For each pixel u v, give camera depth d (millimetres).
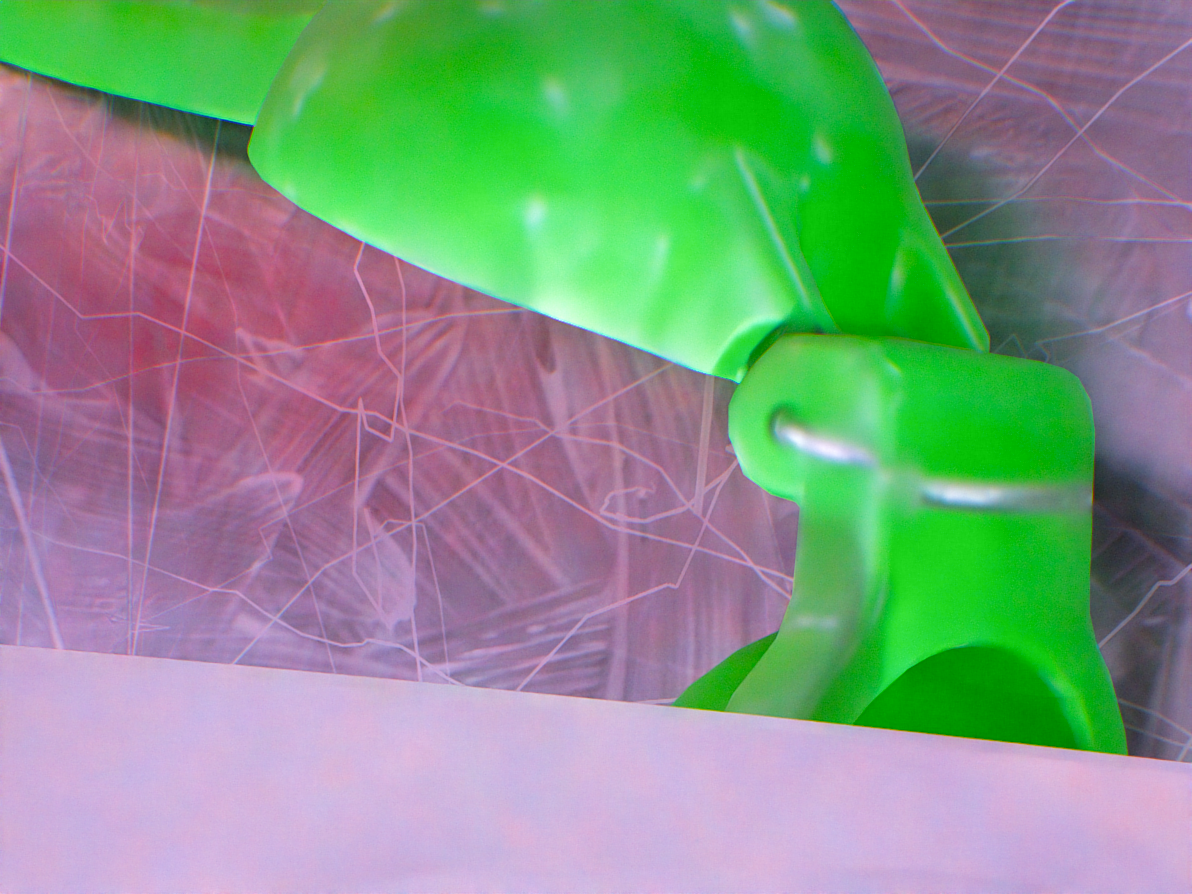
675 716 76
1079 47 211
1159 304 207
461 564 242
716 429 228
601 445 234
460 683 242
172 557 260
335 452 250
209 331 258
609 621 234
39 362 271
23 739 67
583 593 235
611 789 68
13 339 273
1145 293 208
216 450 257
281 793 65
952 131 217
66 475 268
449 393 243
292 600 252
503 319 240
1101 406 210
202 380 259
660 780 69
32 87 273
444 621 243
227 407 257
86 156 268
